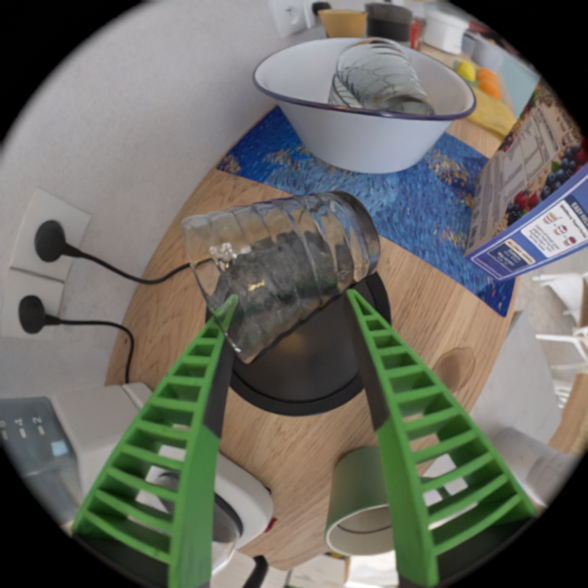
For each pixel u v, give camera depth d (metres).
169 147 0.197
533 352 0.253
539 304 0.815
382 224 0.211
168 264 0.259
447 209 0.198
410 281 0.200
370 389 0.065
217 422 0.058
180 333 0.239
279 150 0.252
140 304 0.260
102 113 0.096
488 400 0.267
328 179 0.231
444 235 0.195
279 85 0.178
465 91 0.100
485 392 0.272
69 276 0.157
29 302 0.098
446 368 0.178
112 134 0.123
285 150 0.250
